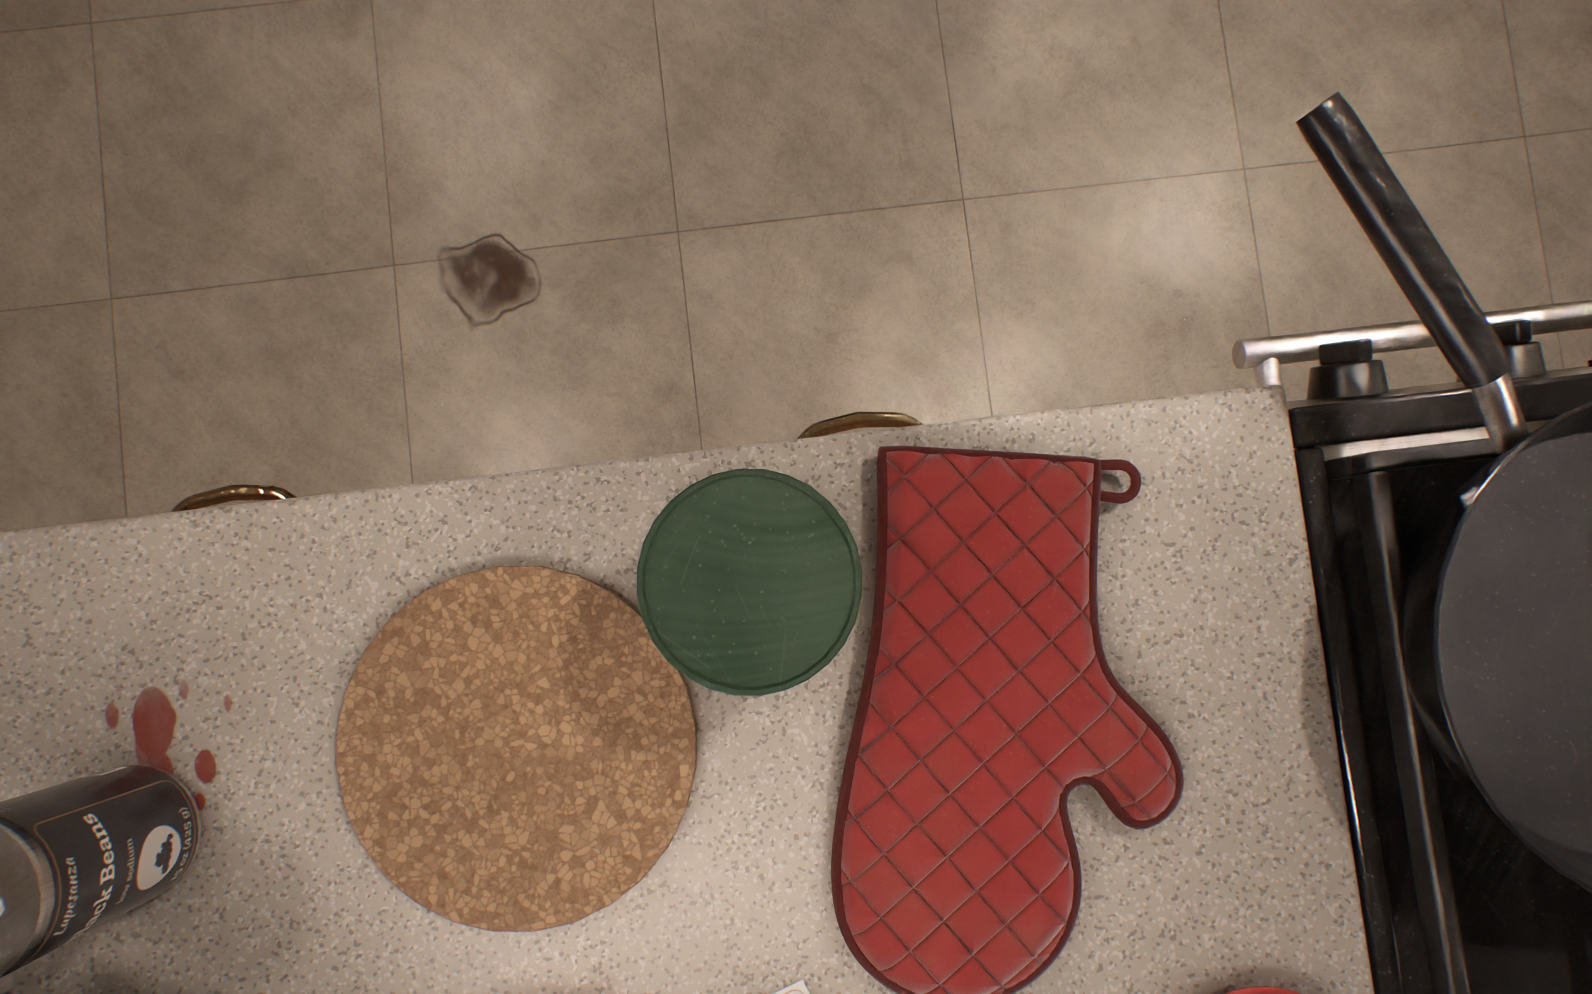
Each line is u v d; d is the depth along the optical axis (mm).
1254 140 1474
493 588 511
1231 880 508
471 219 1469
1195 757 513
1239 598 518
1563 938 525
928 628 490
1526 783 481
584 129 1478
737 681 414
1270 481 523
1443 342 444
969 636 490
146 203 1472
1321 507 527
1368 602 537
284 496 641
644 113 1479
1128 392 1449
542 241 1466
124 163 1476
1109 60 1483
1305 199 1468
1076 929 507
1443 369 1450
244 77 1485
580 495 523
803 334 1455
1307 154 1472
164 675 517
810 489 417
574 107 1480
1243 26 1486
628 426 1447
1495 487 491
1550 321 688
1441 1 1488
